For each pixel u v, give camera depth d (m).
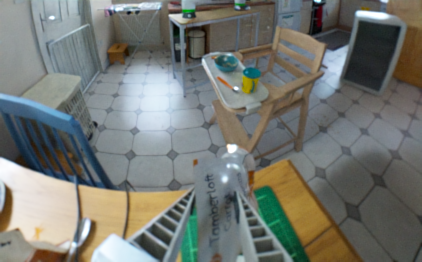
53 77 0.709
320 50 0.473
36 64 0.658
